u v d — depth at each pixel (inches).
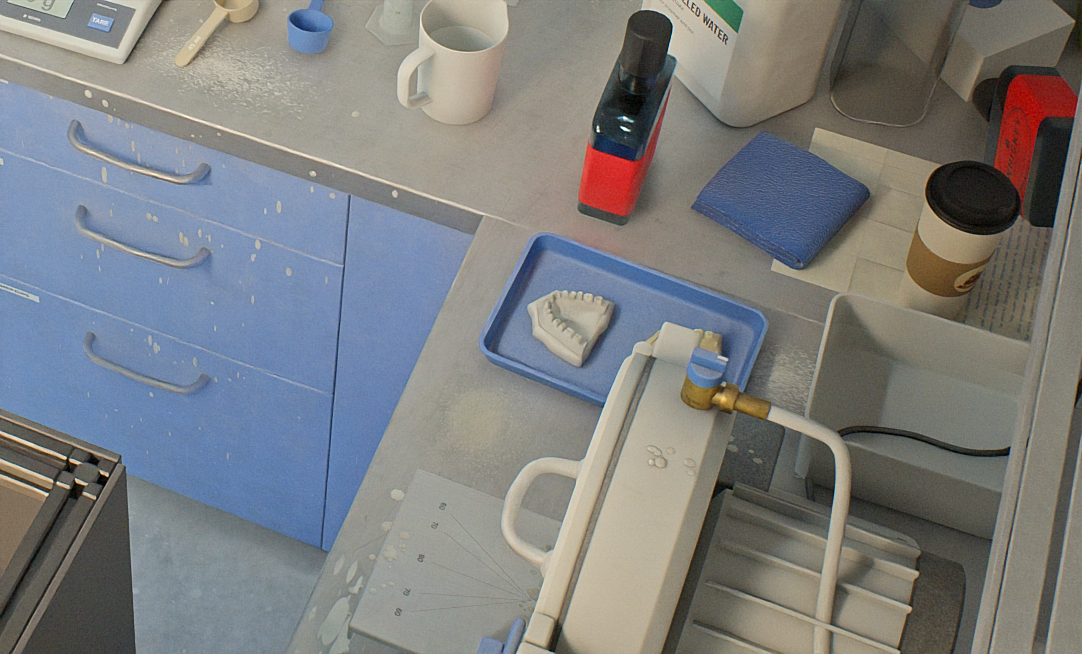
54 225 93.50
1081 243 49.88
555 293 74.27
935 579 55.68
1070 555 43.69
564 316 74.05
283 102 82.75
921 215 72.16
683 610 56.41
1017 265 76.37
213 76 83.84
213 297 91.92
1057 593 43.06
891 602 54.93
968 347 70.71
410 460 70.41
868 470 67.64
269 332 91.90
